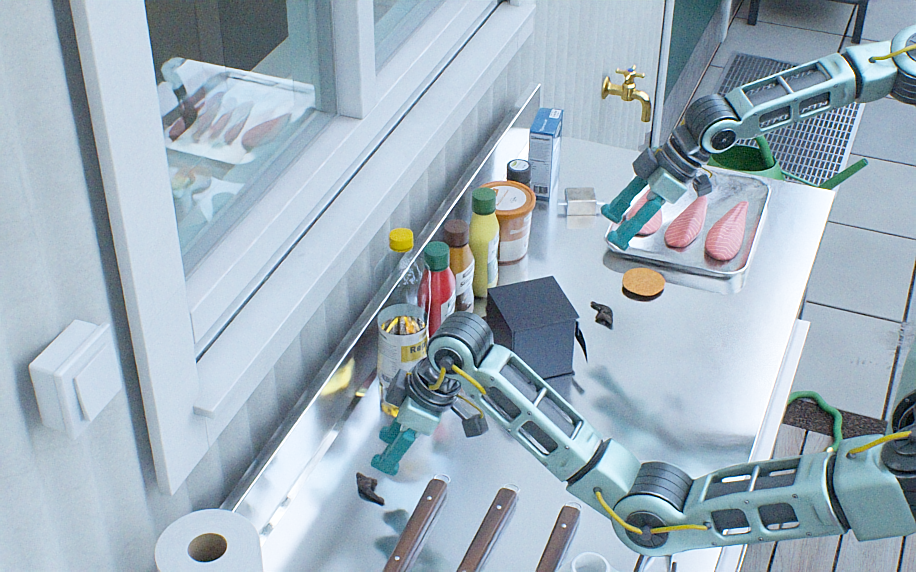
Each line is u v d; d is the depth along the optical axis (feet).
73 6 3.919
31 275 4.087
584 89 10.234
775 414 6.693
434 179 7.432
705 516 5.189
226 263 5.416
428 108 6.892
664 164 6.404
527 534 5.783
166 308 4.746
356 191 6.278
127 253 4.436
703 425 6.327
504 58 7.791
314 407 5.992
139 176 4.381
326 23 6.057
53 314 4.219
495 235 6.909
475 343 5.293
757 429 6.307
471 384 5.343
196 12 13.011
